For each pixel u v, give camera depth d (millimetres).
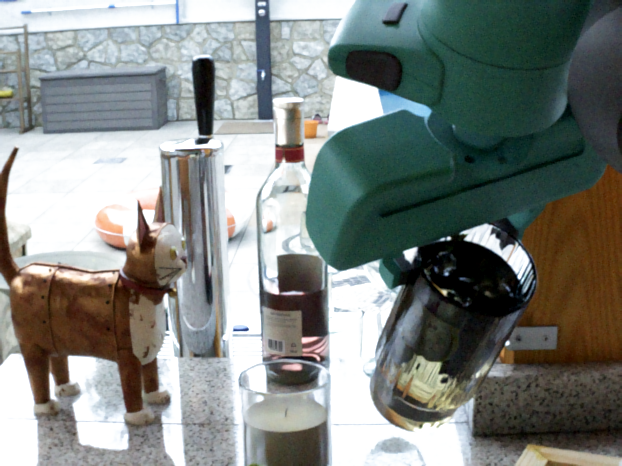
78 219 5888
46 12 9769
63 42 9807
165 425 959
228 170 7292
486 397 909
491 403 910
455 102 500
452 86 495
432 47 493
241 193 6493
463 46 475
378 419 966
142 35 9769
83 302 945
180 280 1169
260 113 9767
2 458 881
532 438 909
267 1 9491
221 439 928
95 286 946
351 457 888
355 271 4713
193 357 1189
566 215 899
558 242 905
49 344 961
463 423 949
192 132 9209
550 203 896
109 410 993
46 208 6210
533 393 906
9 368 1104
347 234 539
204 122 1264
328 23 9682
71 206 6246
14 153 955
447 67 490
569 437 906
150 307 946
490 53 470
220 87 9872
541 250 908
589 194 893
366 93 7741
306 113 9915
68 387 1030
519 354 934
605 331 925
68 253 2989
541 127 510
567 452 846
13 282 965
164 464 877
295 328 1038
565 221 900
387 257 593
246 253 5066
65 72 9539
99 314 942
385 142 540
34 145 8809
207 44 9774
